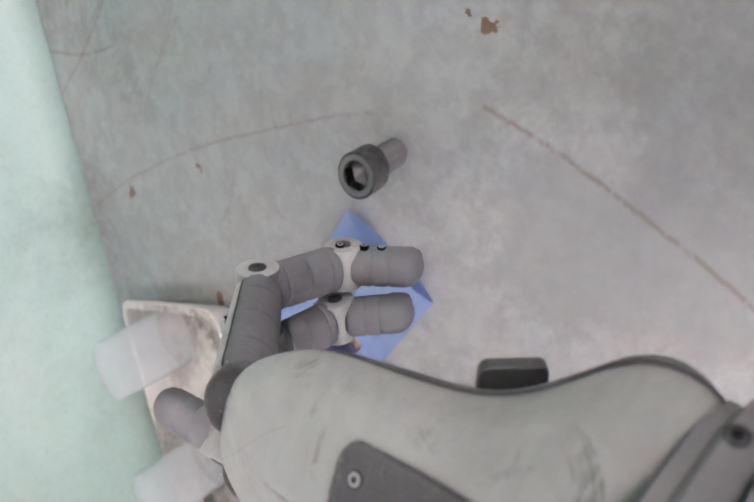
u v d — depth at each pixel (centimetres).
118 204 73.1
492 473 6.3
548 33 25.2
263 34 45.2
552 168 26.4
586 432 5.3
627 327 22.9
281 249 48.7
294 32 42.3
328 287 18.1
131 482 76.0
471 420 7.2
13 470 68.4
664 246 20.7
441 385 8.5
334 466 8.6
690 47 18.2
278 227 48.5
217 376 12.8
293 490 9.3
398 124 35.8
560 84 25.2
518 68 27.3
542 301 27.9
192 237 60.3
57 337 75.0
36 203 77.2
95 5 67.2
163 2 55.8
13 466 68.5
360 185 33.9
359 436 8.5
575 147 24.9
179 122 58.0
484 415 7.1
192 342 64.0
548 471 5.5
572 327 26.2
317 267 18.1
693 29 17.9
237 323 15.0
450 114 32.0
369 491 7.8
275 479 9.8
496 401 7.3
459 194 32.4
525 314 29.1
